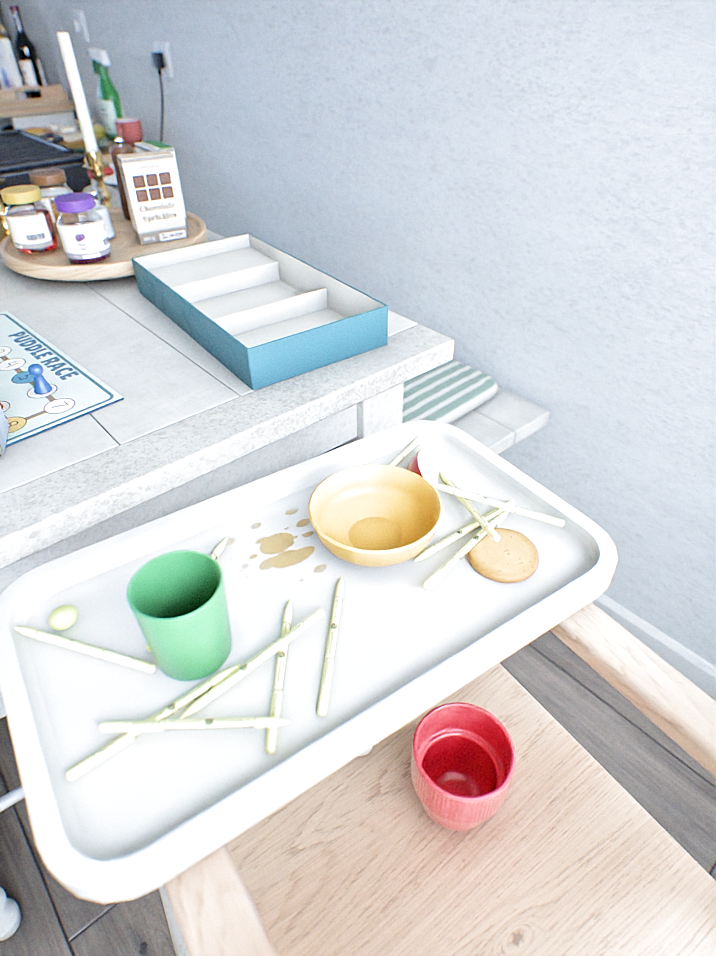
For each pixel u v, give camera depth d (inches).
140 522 28.22
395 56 46.81
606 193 38.92
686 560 45.74
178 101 73.06
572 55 37.03
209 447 25.16
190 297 36.27
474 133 44.37
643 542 48.06
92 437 25.79
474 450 24.69
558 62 37.82
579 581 19.11
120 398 28.00
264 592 19.78
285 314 34.19
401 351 31.61
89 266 37.50
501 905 18.54
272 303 33.35
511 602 19.34
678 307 38.46
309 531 22.00
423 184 49.92
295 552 21.14
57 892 38.70
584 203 40.29
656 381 41.64
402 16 44.88
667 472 43.88
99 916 37.66
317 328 28.94
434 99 45.75
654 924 18.12
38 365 27.84
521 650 52.46
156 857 13.13
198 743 15.82
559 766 21.84
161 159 39.31
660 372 41.15
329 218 60.77
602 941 17.81
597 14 35.07
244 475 31.18
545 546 21.26
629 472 46.34
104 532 27.17
